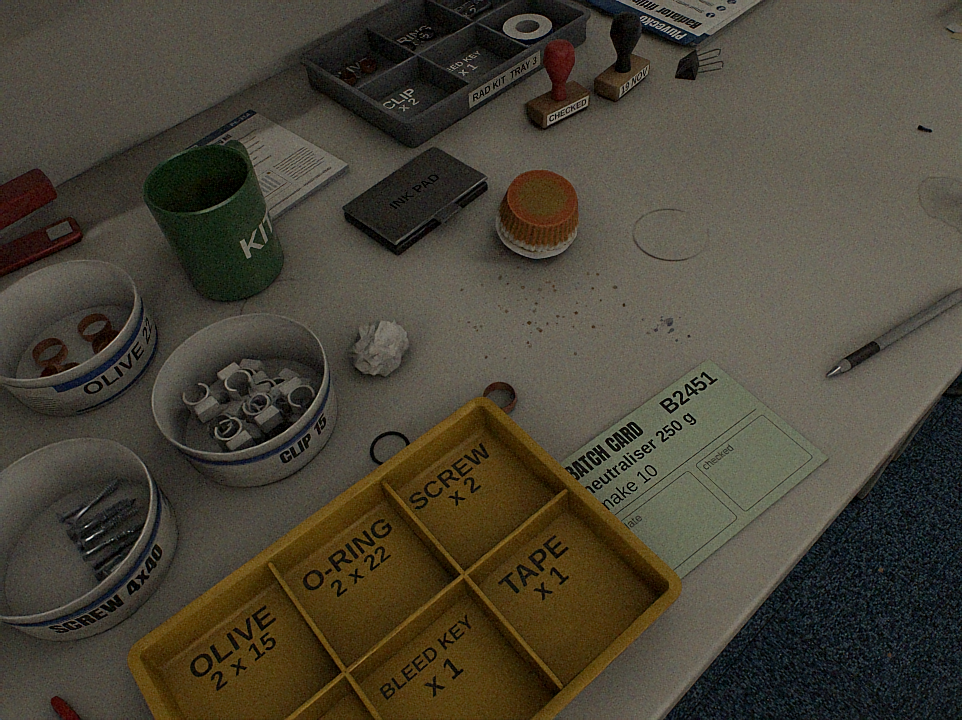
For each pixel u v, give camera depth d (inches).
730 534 18.38
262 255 23.68
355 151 28.77
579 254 24.63
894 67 29.71
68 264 23.19
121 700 17.06
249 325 21.55
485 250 25.04
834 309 22.53
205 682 17.02
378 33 31.69
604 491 19.30
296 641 17.44
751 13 32.81
